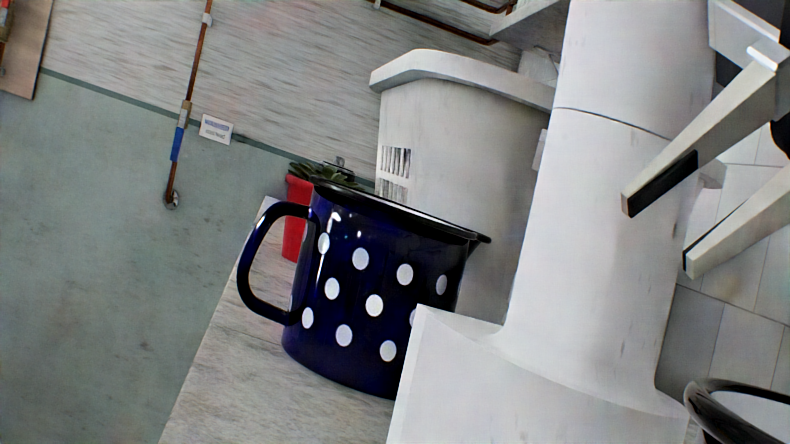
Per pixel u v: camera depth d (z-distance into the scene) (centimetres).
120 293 239.7
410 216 66.0
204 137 240.0
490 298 83.7
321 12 241.9
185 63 238.3
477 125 81.4
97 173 237.1
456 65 79.9
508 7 223.1
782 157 102.6
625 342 39.5
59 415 239.5
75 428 240.2
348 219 67.2
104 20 234.9
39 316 237.3
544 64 221.9
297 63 241.9
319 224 69.1
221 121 240.2
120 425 241.7
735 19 33.1
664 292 40.4
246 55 240.1
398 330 67.0
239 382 58.4
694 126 30.0
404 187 94.3
